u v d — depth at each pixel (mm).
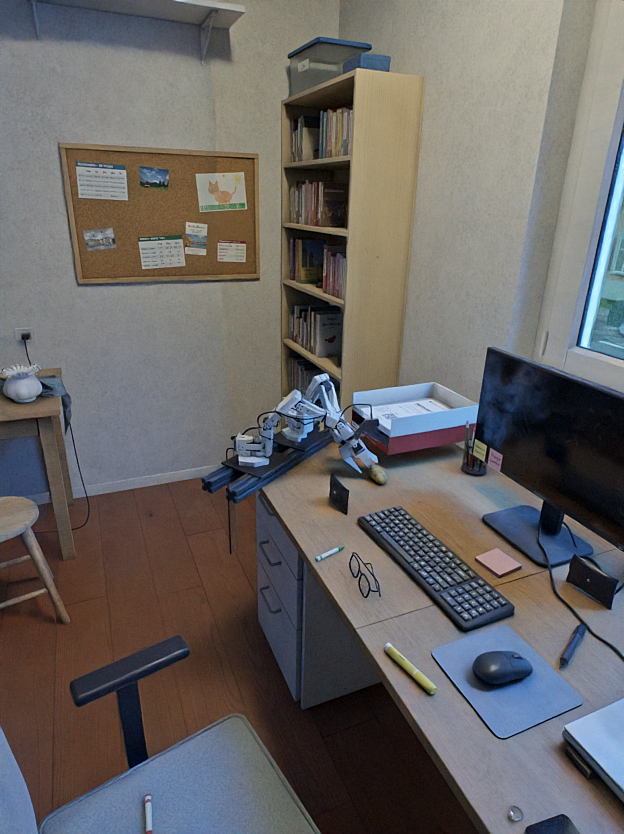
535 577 1247
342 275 2339
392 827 1427
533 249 1733
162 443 3011
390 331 2384
